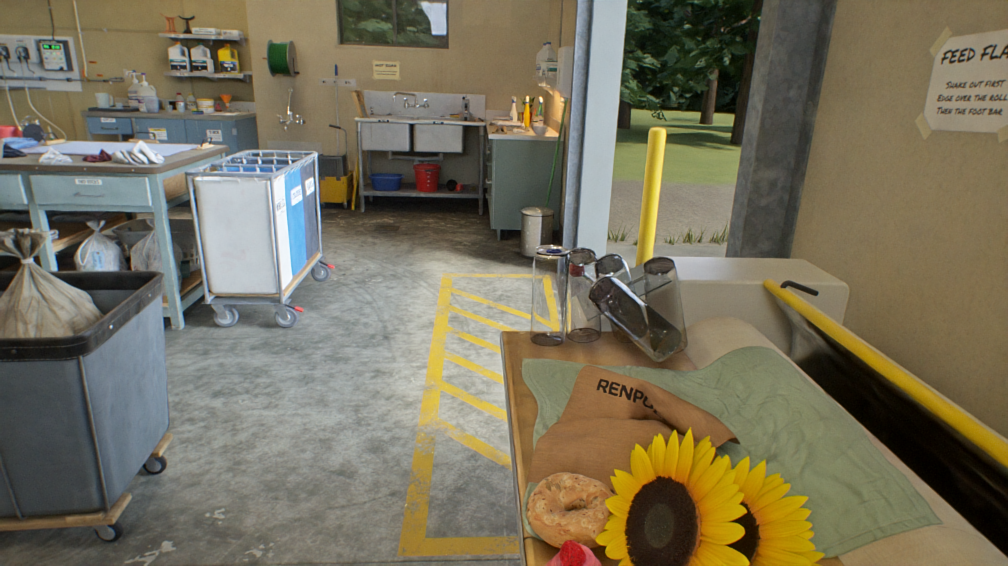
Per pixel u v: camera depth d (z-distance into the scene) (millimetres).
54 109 6217
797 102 1388
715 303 1099
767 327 1121
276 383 2793
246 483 2120
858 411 923
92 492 1709
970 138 933
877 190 1148
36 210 3054
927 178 1021
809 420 757
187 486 2093
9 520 1733
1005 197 870
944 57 985
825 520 627
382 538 1897
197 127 5786
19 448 1627
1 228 3470
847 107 1243
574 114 4183
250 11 6055
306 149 6510
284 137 6466
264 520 1951
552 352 1006
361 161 5998
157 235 3136
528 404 845
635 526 512
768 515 500
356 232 5403
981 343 909
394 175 6330
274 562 1788
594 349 1023
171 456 2248
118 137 6347
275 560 1795
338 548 1850
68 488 1696
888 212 1117
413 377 2898
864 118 1189
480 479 2191
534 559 575
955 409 647
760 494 520
